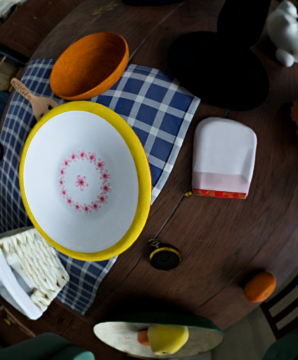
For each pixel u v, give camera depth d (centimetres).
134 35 16.9
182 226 19.0
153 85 17.5
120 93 18.5
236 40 7.6
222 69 13.4
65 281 22.4
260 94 13.9
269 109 14.5
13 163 24.7
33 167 19.0
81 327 63.3
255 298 13.0
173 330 16.3
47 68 20.6
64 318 63.5
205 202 18.1
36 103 20.9
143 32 16.5
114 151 17.3
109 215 19.5
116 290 22.8
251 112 15.4
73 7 73.8
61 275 22.5
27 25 52.7
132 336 22.5
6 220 28.4
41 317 52.5
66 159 20.6
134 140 14.1
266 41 11.5
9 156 25.0
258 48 12.6
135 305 22.6
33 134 16.8
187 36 14.4
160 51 16.7
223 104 15.2
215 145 16.1
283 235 15.7
